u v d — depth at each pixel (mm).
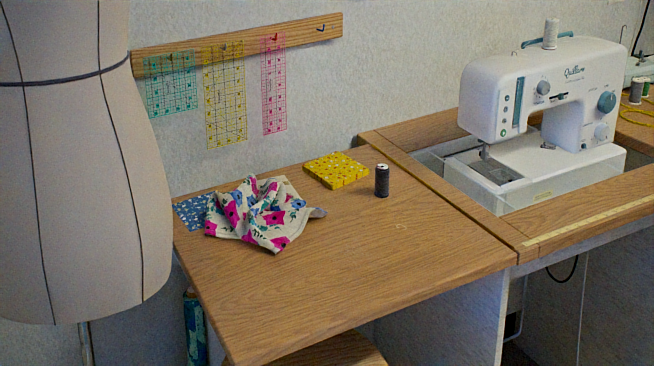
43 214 907
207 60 1374
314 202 1330
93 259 933
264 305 1051
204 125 1436
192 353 1432
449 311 1389
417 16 1602
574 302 1849
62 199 905
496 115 1315
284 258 1162
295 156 1568
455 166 1444
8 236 920
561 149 1488
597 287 1766
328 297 1061
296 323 1009
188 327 1411
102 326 1474
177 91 1351
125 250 951
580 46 1427
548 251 1180
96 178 913
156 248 992
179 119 1405
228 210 1250
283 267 1138
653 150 1483
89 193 912
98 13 855
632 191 1313
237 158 1498
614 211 1251
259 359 958
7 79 865
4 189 907
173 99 1385
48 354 1436
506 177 1404
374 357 1178
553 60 1357
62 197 904
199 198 1365
